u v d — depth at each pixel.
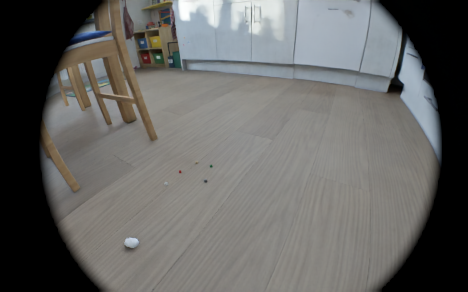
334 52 1.419
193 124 0.927
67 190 0.528
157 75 2.170
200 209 0.479
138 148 0.744
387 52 1.210
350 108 1.083
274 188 0.537
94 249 0.368
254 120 0.951
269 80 1.724
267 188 0.538
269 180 0.567
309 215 0.453
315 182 0.554
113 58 0.786
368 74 1.416
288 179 0.569
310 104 1.142
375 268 0.323
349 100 1.214
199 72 2.189
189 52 2.162
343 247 0.374
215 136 0.815
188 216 0.460
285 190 0.530
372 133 0.810
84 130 0.918
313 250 0.375
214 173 0.601
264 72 1.893
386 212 0.441
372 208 0.457
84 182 0.565
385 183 0.532
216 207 0.484
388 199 0.477
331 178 0.566
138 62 2.937
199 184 0.559
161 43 2.485
